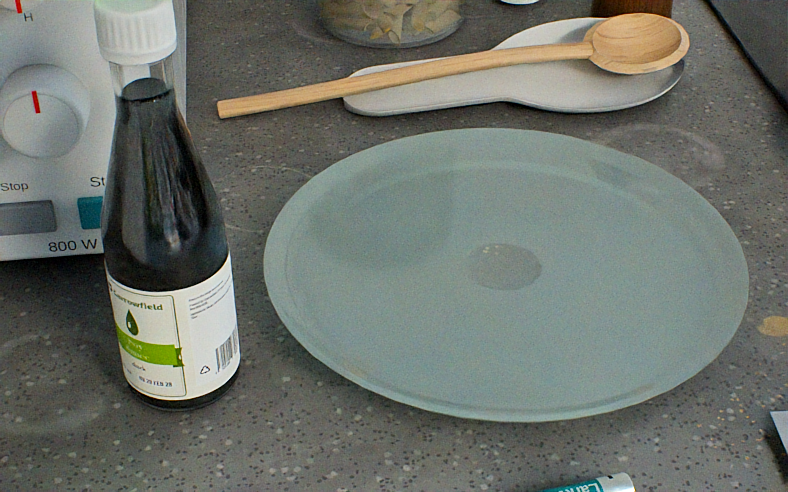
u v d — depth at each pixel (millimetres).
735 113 769
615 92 779
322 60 824
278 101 759
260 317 608
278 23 868
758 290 626
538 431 545
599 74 795
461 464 529
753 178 709
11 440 540
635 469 527
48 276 634
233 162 722
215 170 715
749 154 730
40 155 560
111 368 578
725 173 713
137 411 555
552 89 782
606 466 528
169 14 459
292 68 815
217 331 534
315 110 771
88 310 612
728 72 811
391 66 785
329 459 531
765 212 682
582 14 880
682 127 755
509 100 762
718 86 796
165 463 529
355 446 537
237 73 809
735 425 548
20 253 617
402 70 763
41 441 540
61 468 527
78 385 568
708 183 705
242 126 755
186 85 796
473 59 764
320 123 758
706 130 752
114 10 449
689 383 570
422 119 762
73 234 615
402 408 557
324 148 735
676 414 554
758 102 780
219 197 693
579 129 753
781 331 600
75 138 557
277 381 571
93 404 558
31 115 547
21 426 547
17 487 518
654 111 770
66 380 571
